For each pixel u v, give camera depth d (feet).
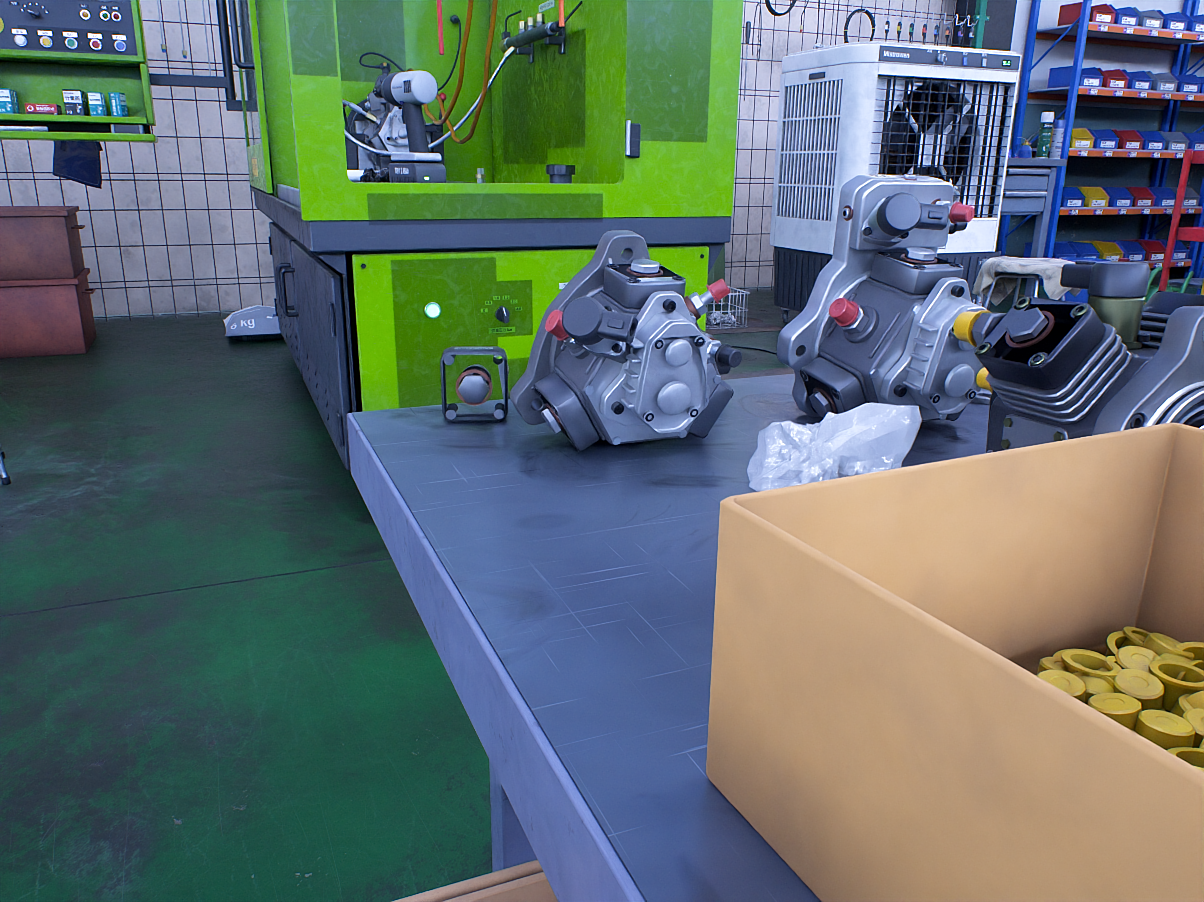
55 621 5.056
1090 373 1.486
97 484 7.199
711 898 0.841
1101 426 1.460
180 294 15.137
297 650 4.788
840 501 0.974
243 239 15.272
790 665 0.832
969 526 1.076
